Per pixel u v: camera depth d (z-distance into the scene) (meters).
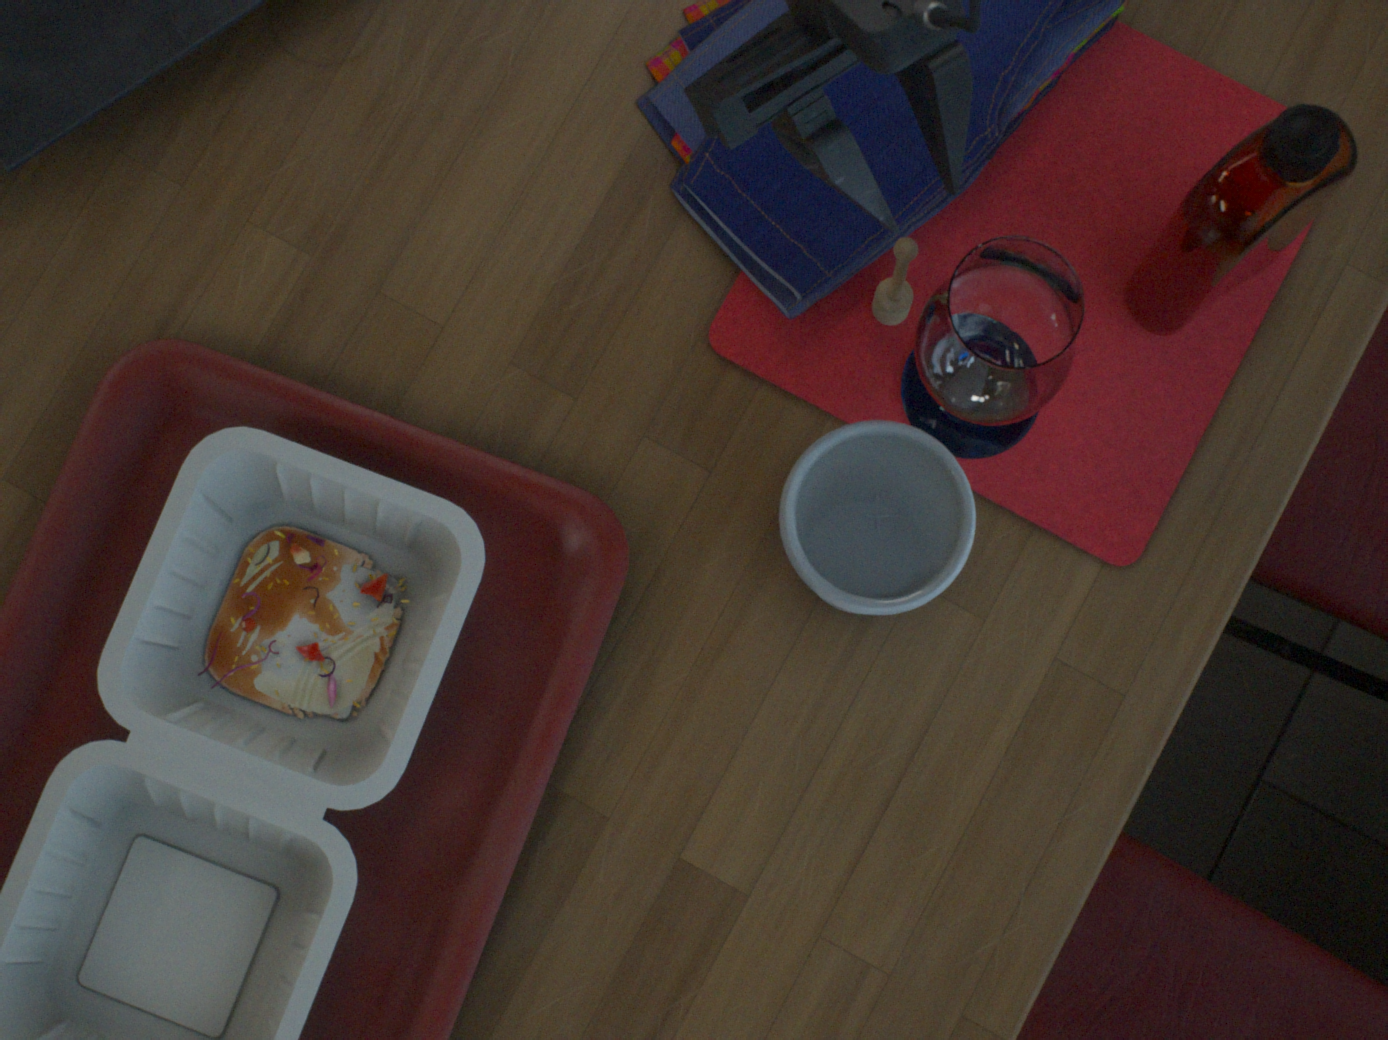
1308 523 1.441
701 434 1.163
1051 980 1.383
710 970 1.113
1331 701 1.883
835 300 1.172
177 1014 1.102
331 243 1.182
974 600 1.147
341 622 1.138
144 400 1.154
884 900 1.119
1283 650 1.683
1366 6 1.205
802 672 1.140
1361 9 1.205
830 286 1.163
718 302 1.176
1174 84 1.193
